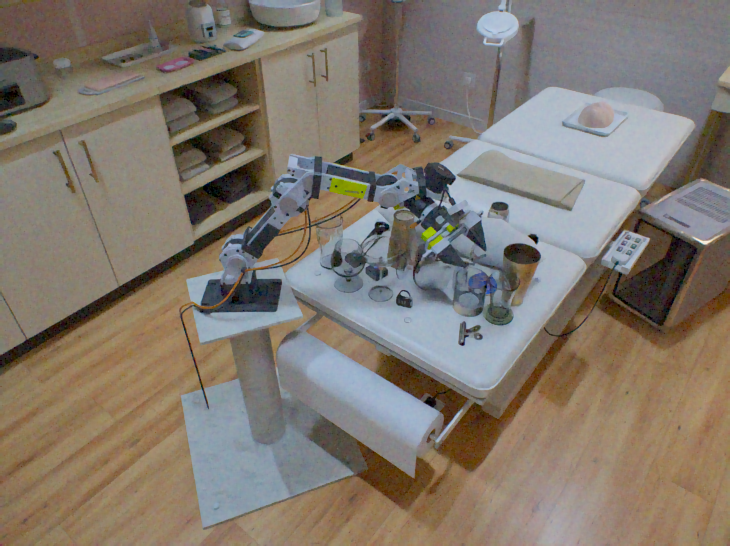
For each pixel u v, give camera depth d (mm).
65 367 2168
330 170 1298
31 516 1702
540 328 1474
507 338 1415
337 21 2819
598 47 3062
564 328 2308
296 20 2664
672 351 2202
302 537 1644
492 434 1913
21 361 2195
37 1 2153
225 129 2778
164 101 2449
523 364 2046
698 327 2305
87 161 2059
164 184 2368
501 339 1412
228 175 2907
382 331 1454
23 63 1893
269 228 1352
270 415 1791
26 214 1958
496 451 1861
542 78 3346
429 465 1823
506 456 1846
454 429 1930
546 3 3117
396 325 1456
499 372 1341
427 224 1326
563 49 3184
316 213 3005
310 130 2971
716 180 3024
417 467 1818
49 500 1742
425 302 1521
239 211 2812
